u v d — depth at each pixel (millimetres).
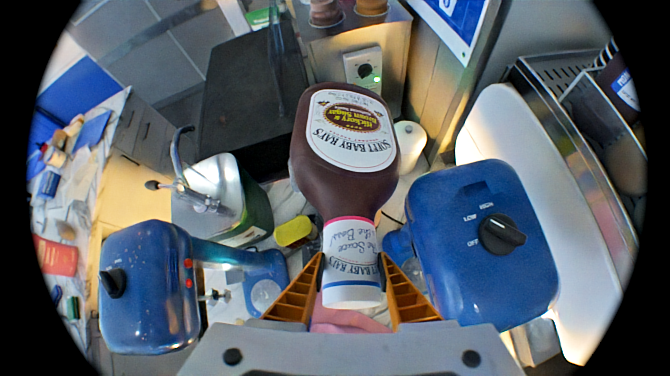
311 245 633
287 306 104
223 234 484
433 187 204
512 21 260
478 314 153
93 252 759
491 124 352
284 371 55
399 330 85
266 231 614
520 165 306
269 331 70
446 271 177
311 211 675
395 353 61
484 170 201
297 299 113
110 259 217
